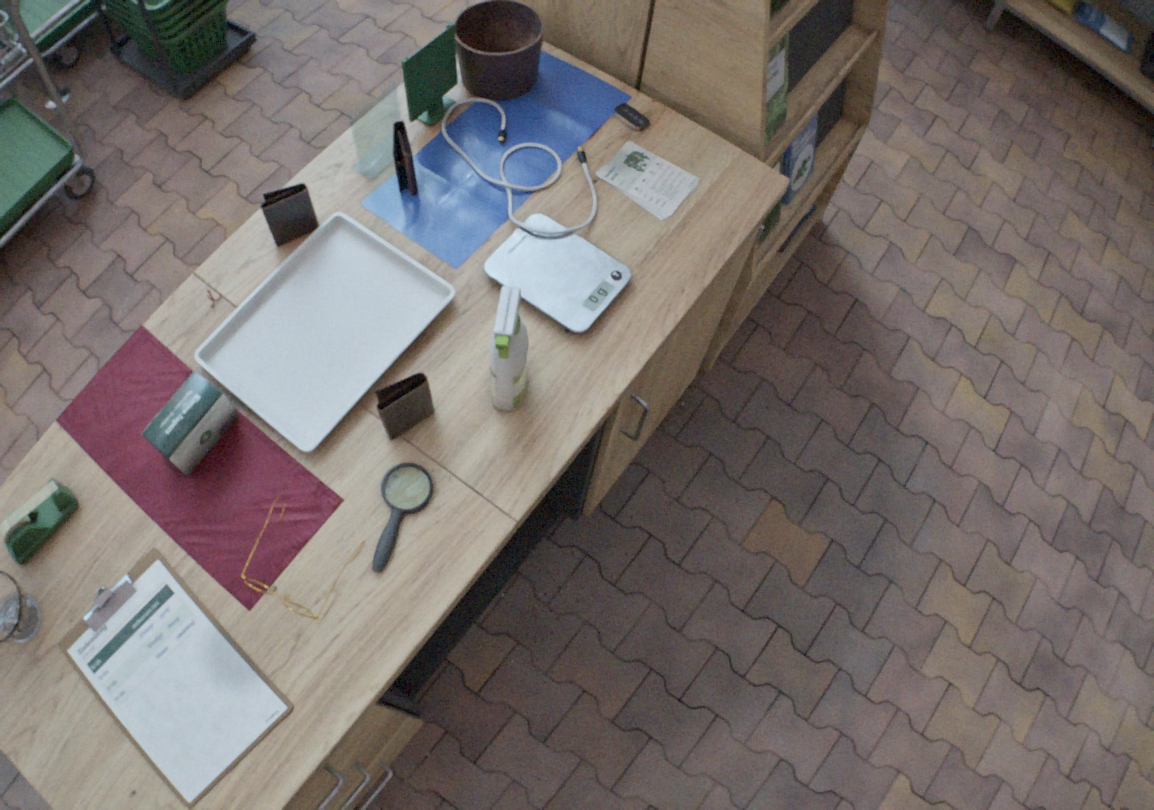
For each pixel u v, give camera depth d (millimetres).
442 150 1461
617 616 2076
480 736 1945
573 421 1274
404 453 1242
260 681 1098
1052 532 2206
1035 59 3022
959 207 2643
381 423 1259
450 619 1975
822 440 2283
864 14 1841
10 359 2260
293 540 1182
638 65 1557
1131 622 2103
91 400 1246
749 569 2136
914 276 2515
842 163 2303
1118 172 2802
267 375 1275
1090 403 2380
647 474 2223
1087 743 1962
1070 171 2770
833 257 2521
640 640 2055
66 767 1023
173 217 2474
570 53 1646
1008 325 2470
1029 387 2387
